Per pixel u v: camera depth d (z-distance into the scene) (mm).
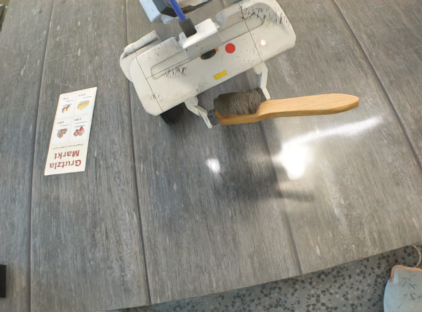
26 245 597
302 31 666
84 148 656
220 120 410
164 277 521
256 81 637
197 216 552
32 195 641
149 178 599
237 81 646
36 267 573
